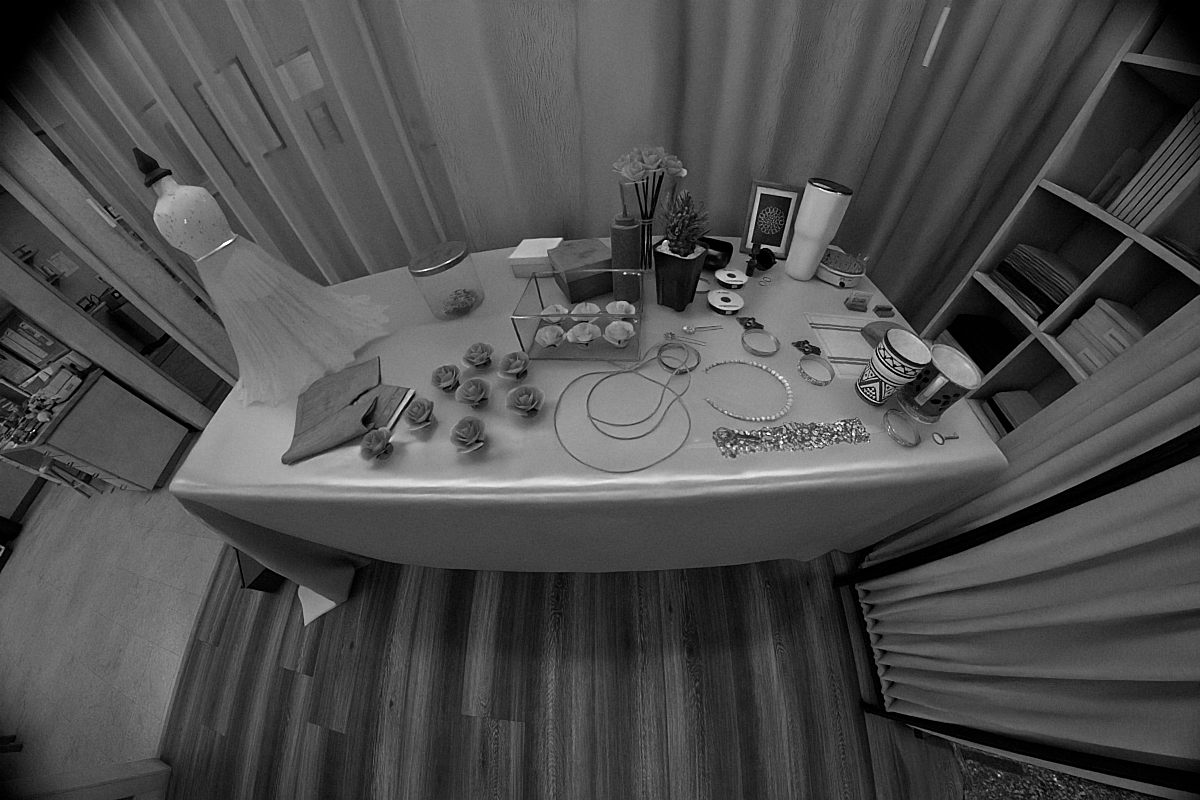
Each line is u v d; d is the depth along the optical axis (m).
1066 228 0.563
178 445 1.433
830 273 0.633
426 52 0.455
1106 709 0.191
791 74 0.497
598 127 0.634
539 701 0.836
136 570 1.001
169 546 1.091
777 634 0.903
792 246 0.615
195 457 0.461
